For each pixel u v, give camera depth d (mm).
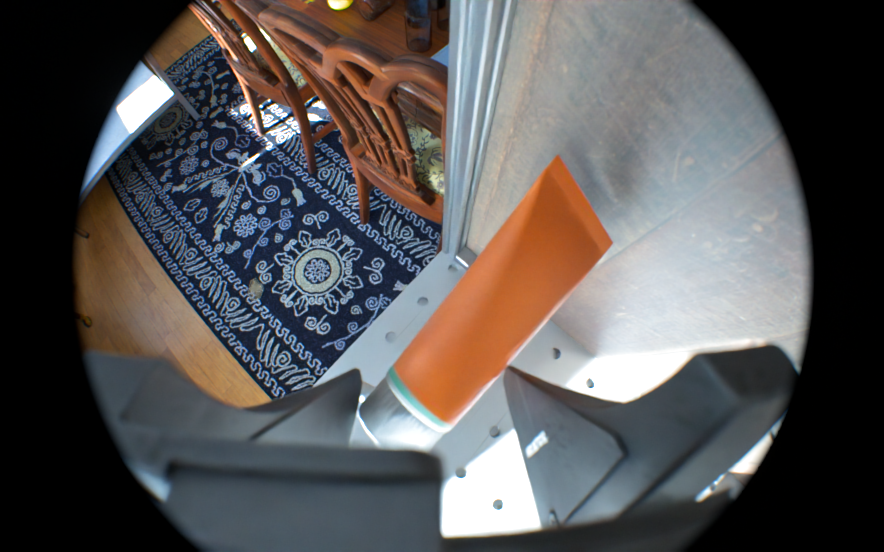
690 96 100
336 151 1492
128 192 1429
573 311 306
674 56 94
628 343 275
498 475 320
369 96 491
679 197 135
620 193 159
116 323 1241
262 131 1502
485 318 137
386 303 1284
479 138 194
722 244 135
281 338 1238
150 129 1547
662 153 126
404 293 375
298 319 1261
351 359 353
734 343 174
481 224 302
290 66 1065
